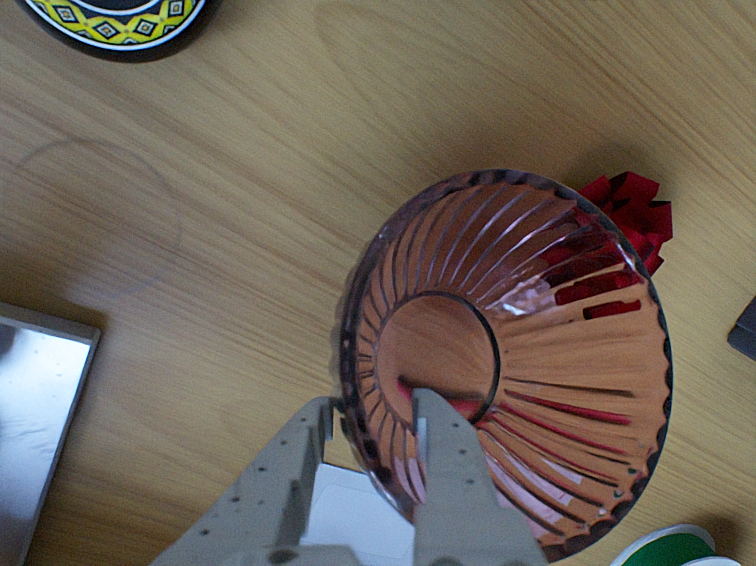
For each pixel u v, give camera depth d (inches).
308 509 5.02
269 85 7.18
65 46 6.51
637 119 8.58
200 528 4.14
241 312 8.37
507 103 8.00
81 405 8.39
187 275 7.95
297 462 4.86
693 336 10.72
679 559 12.45
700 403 11.53
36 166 6.95
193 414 8.89
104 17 5.69
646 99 8.48
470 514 3.59
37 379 7.55
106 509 9.25
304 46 7.09
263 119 7.34
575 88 8.15
